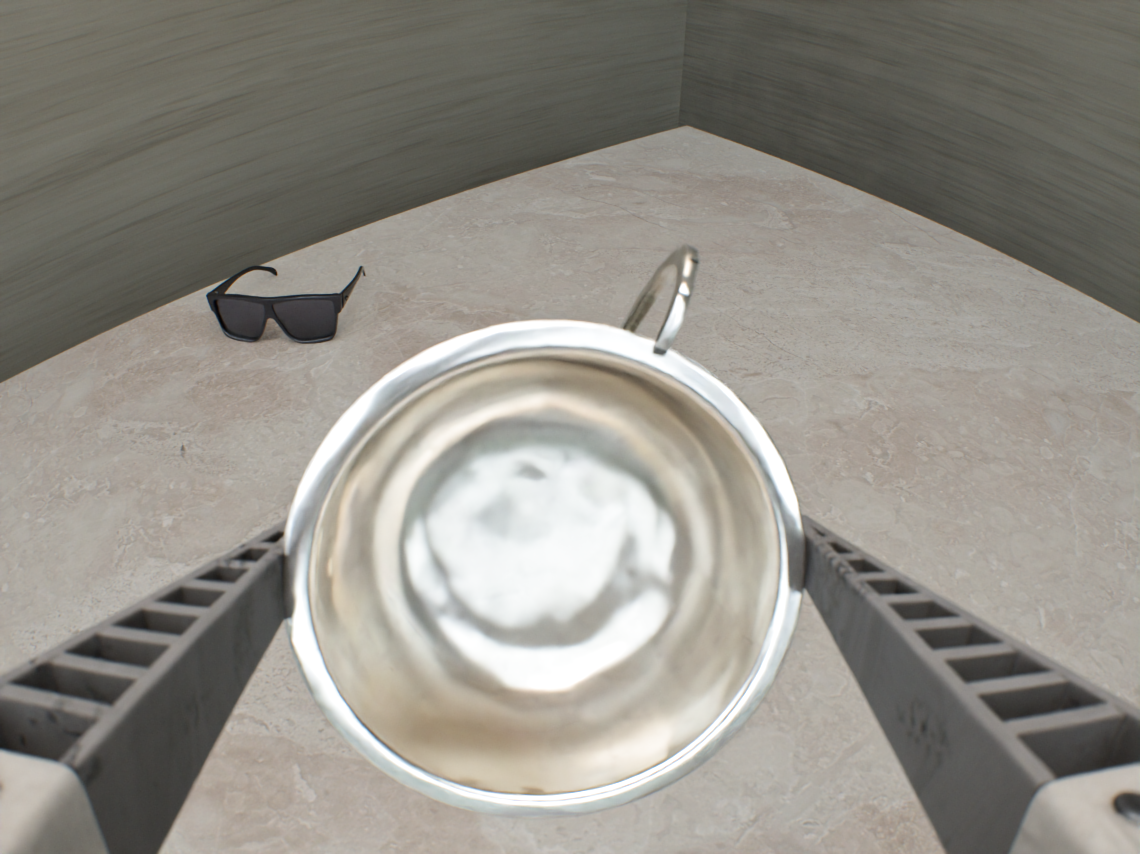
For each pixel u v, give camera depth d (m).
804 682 0.451
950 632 0.097
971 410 0.666
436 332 0.744
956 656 0.088
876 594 0.109
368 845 0.363
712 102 1.607
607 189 1.025
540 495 0.165
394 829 0.372
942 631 0.097
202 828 0.358
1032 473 0.599
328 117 1.116
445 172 1.333
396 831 0.372
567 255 0.871
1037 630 0.472
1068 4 0.963
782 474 0.131
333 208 1.209
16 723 0.067
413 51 1.158
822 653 0.467
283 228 1.160
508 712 0.156
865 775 0.398
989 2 1.060
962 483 0.590
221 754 0.397
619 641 0.166
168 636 0.087
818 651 0.469
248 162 1.059
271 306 0.699
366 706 0.131
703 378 0.127
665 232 0.924
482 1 1.193
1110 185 1.048
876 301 0.813
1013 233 1.230
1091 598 0.490
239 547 0.122
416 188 1.307
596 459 0.164
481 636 0.164
